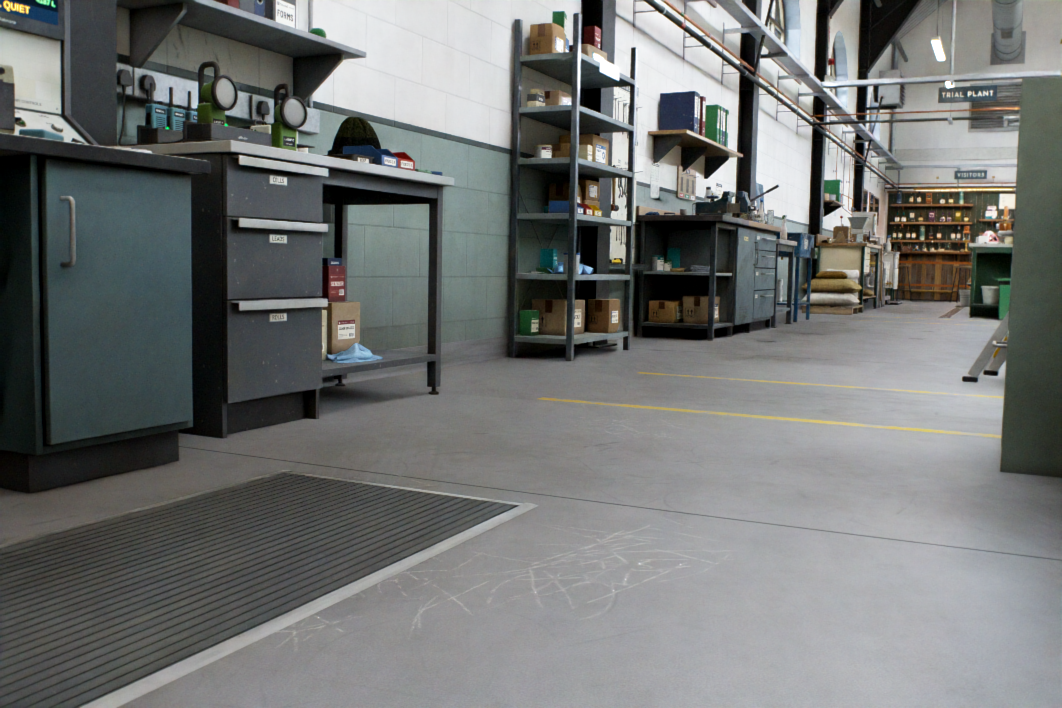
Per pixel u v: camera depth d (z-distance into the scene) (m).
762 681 1.243
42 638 1.320
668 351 6.186
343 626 1.405
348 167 3.256
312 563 1.688
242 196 2.852
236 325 2.860
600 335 5.781
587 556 1.773
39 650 1.276
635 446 2.877
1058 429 2.523
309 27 3.855
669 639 1.381
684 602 1.537
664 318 7.391
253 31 3.379
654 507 2.147
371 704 1.157
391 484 2.319
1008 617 1.485
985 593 1.598
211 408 2.873
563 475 2.459
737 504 2.187
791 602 1.544
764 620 1.462
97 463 2.303
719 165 8.812
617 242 6.984
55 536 1.808
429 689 1.202
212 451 2.668
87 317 2.184
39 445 2.113
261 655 1.293
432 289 3.893
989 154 20.404
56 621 1.381
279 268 3.015
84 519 1.943
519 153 5.486
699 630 1.418
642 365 5.267
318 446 2.776
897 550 1.842
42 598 1.473
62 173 2.104
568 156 5.710
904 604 1.540
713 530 1.966
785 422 3.384
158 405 2.385
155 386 2.373
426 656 1.304
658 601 1.539
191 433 2.915
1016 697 1.200
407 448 2.775
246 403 3.003
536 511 2.092
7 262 2.107
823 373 5.037
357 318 3.894
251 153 2.840
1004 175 20.348
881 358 5.988
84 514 1.981
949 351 6.639
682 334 7.809
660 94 7.652
